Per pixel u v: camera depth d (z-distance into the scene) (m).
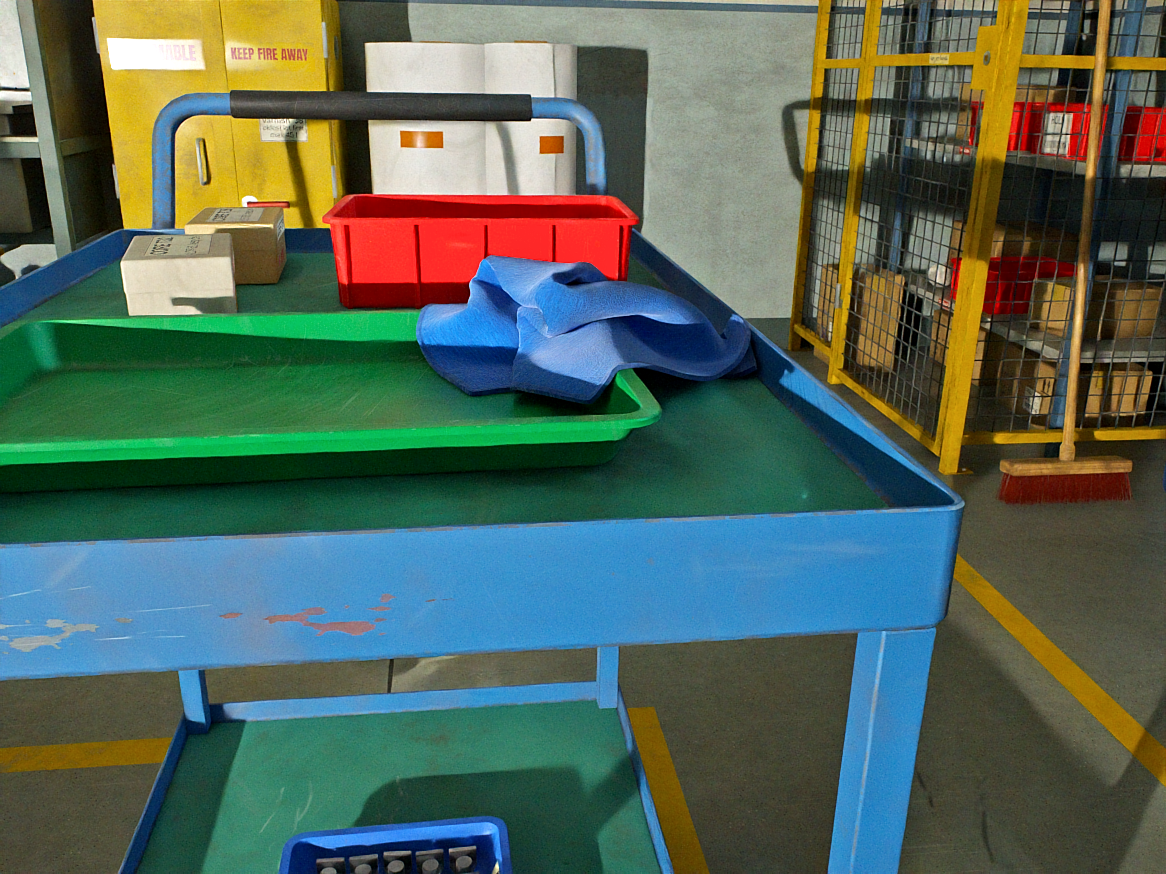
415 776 1.180
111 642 0.376
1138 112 2.380
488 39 3.322
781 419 0.585
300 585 0.378
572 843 1.082
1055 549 2.222
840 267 3.286
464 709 1.306
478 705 1.313
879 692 0.436
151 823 1.095
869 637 0.439
